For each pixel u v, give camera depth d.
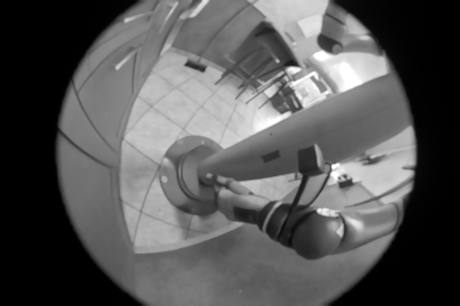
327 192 0.754
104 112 0.120
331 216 0.067
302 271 0.120
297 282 0.082
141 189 0.382
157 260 0.183
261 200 0.147
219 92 1.063
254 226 0.591
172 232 0.404
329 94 2.518
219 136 0.876
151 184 0.434
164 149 0.543
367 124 0.072
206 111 0.857
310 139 0.159
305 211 0.095
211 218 0.602
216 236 0.503
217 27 0.551
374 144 0.073
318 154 0.074
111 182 0.188
